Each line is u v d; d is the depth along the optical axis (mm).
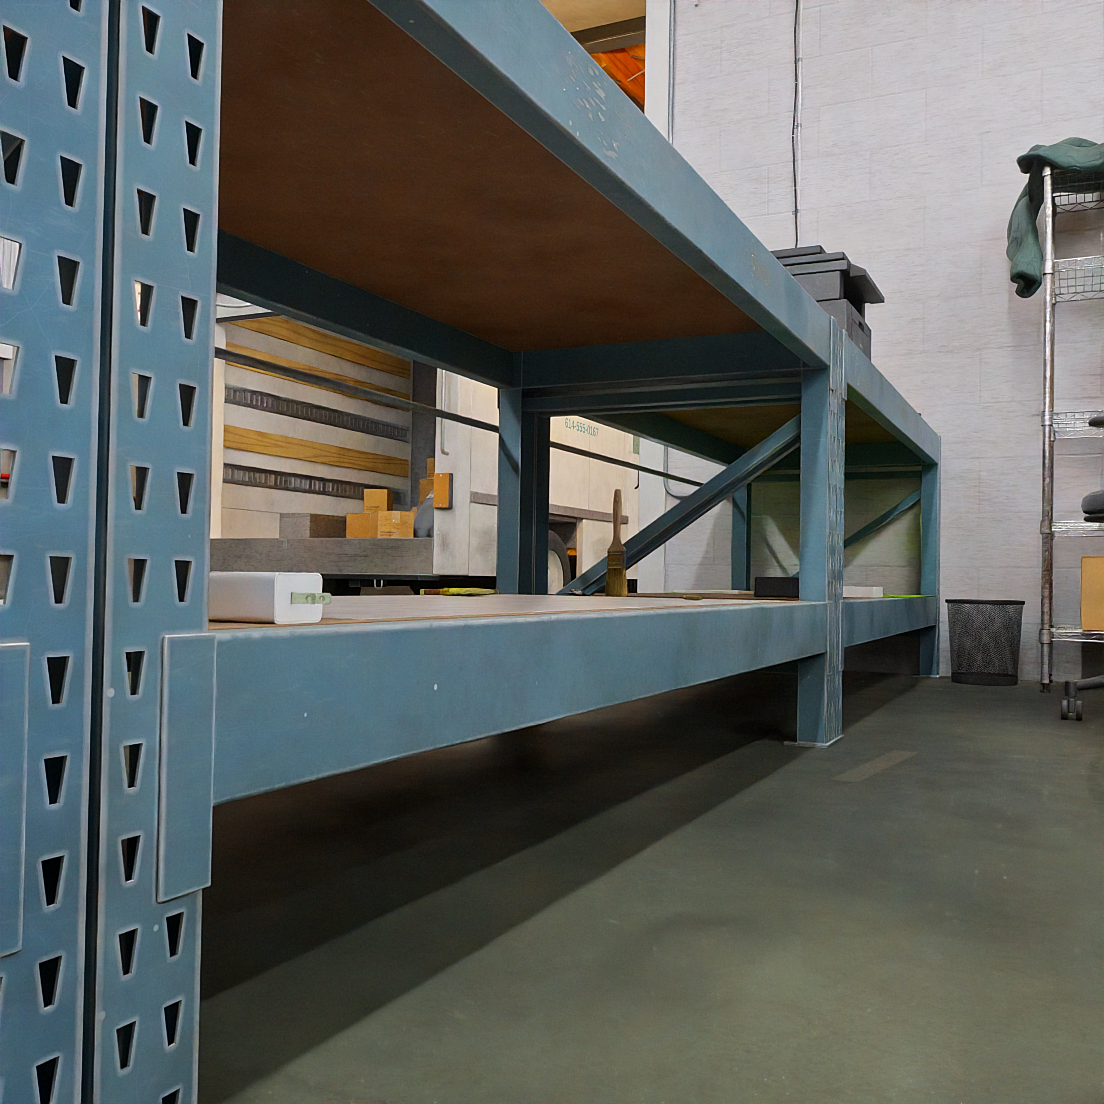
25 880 536
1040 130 3984
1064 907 1143
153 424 608
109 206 585
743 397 2357
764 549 4387
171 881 617
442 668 886
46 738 546
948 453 4093
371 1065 747
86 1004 577
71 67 586
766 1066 755
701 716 2720
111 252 584
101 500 582
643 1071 744
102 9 575
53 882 576
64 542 555
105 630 579
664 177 1350
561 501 6924
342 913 1082
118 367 586
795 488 4339
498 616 1056
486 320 2260
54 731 550
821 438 2257
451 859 1297
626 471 7914
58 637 552
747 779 1858
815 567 2255
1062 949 1010
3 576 7595
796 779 1865
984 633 4022
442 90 1197
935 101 4146
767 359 2311
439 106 1238
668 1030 813
